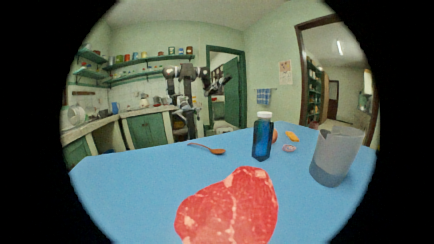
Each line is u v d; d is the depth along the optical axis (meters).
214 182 0.242
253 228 0.106
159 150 0.405
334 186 0.131
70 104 0.360
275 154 0.344
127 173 0.234
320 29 1.053
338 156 0.127
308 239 0.060
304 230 0.080
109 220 0.073
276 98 1.756
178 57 1.607
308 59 1.696
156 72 1.504
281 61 1.429
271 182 0.205
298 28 0.906
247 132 0.588
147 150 0.398
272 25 1.277
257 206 0.149
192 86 1.969
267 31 1.441
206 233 0.103
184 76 0.750
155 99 1.579
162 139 1.454
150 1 0.660
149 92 1.640
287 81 1.441
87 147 0.411
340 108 2.871
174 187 0.218
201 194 0.187
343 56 1.522
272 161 0.307
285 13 0.919
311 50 2.214
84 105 0.628
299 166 0.255
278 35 1.275
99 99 0.967
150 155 0.359
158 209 0.148
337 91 2.789
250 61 2.169
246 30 1.939
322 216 0.086
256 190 0.189
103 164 0.239
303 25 0.793
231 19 1.571
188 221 0.123
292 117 1.501
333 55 1.837
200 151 0.403
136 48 1.267
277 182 0.216
